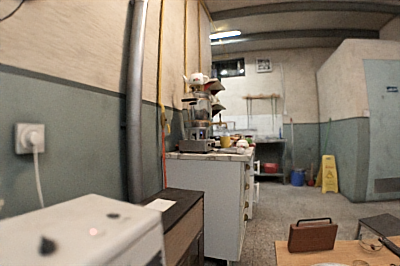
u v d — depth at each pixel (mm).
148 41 1019
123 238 311
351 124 2011
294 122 3564
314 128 3406
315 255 560
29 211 389
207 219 1057
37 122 440
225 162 1024
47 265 186
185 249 700
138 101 816
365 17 1978
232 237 999
